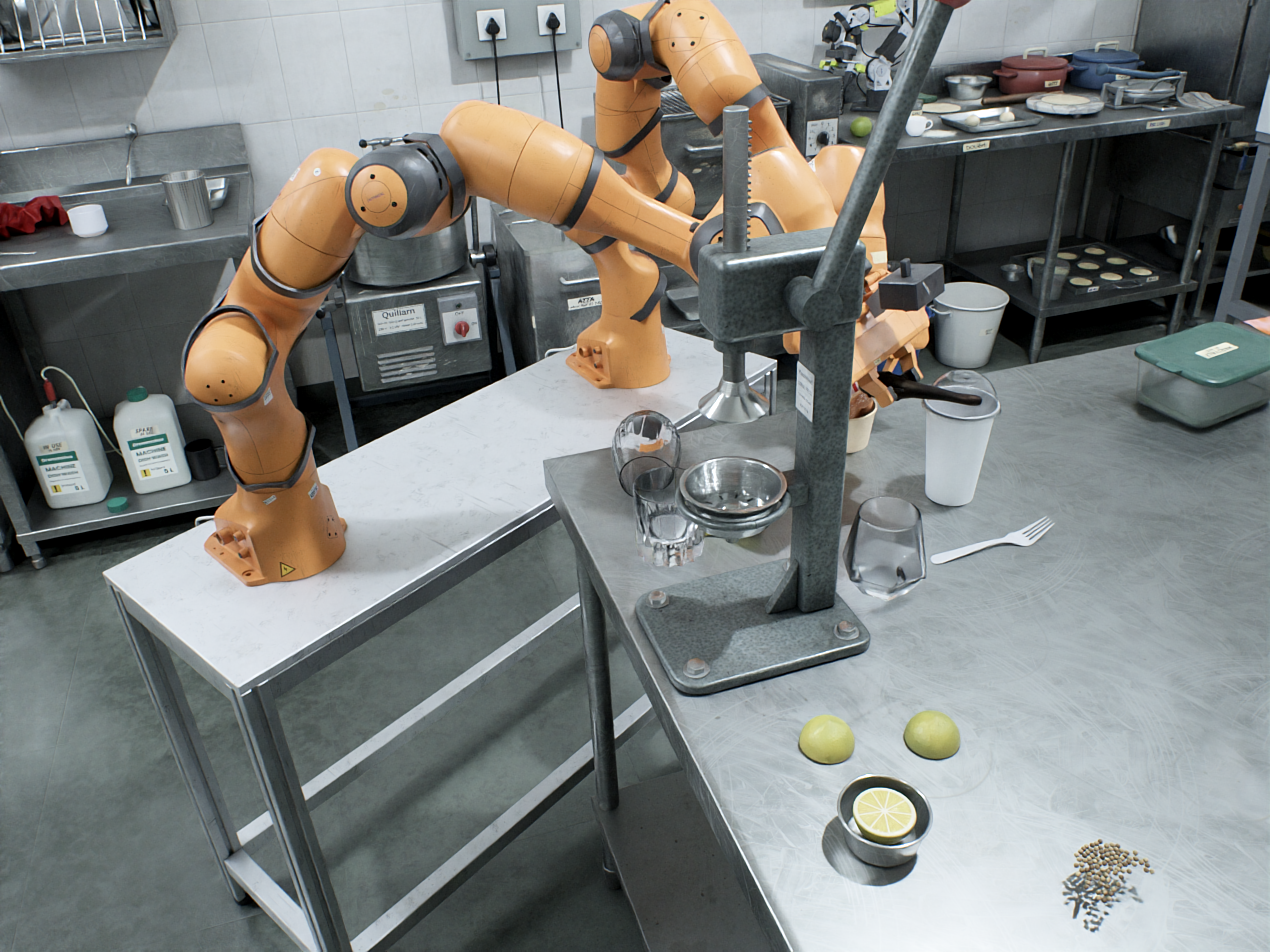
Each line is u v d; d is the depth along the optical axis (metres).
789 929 0.783
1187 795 0.876
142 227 2.676
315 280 1.251
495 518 1.561
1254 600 1.099
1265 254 3.679
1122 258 3.929
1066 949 0.757
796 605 1.106
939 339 3.676
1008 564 1.175
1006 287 3.753
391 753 2.170
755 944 1.508
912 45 0.769
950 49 3.704
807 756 0.937
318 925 1.504
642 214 1.246
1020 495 1.300
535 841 1.956
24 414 3.105
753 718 0.982
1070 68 3.660
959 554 1.190
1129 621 1.079
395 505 1.606
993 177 4.028
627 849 1.668
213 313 1.284
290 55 3.040
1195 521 1.233
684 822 1.710
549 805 1.889
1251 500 1.267
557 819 1.999
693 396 1.891
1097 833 0.847
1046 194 4.148
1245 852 0.822
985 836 0.850
